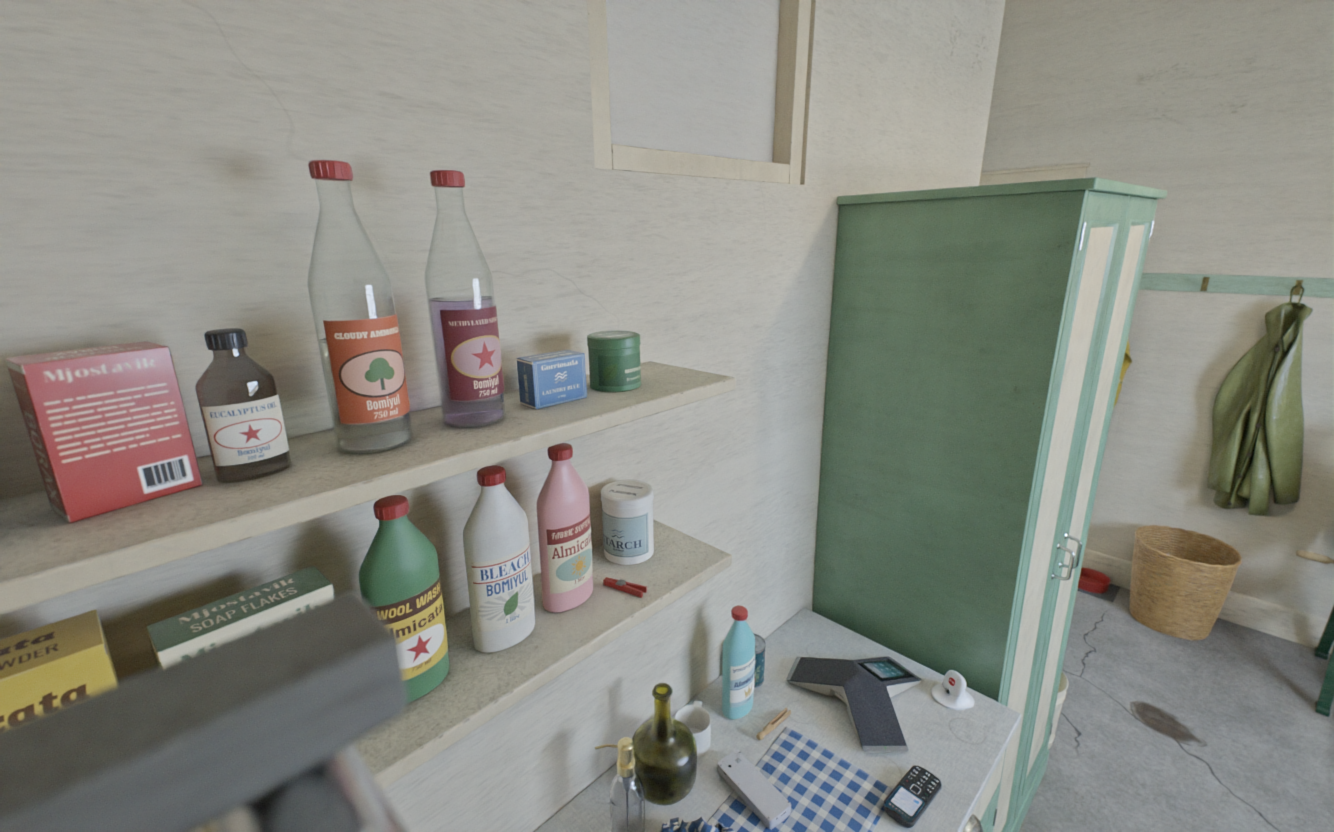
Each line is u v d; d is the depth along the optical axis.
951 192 1.258
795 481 1.556
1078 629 2.968
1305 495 2.756
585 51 0.878
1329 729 2.361
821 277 1.458
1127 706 2.501
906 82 1.567
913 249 1.347
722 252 1.177
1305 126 2.529
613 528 0.997
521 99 0.821
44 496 0.548
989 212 1.230
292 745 0.104
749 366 1.315
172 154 0.584
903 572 1.527
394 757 0.656
